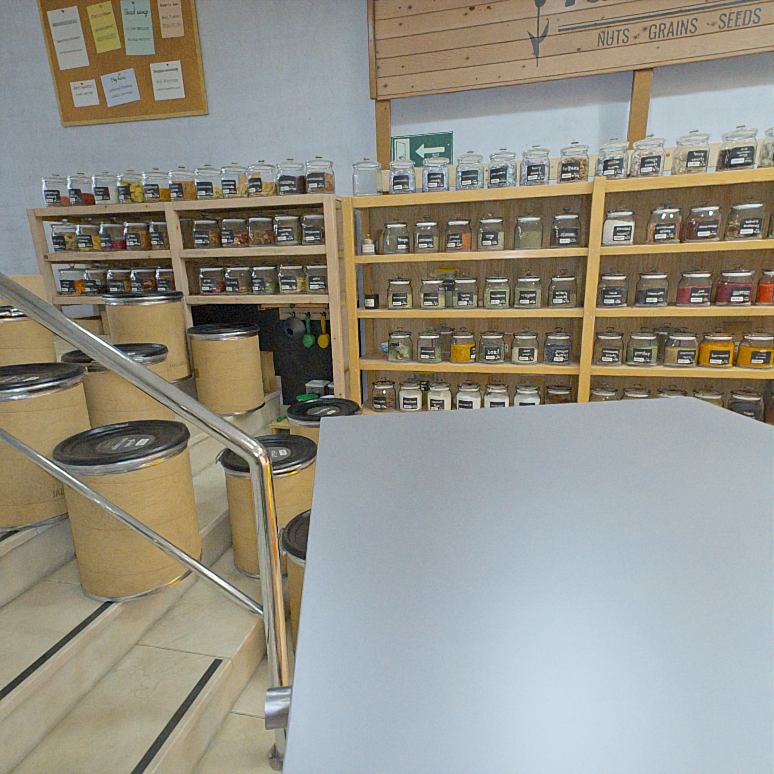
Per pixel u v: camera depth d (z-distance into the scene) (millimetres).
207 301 2561
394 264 2635
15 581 1437
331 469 568
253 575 1776
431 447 626
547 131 2353
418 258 2304
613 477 528
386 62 2330
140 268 2876
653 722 254
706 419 703
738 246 2009
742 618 324
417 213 2545
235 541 1802
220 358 2391
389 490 511
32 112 2937
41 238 2710
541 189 2118
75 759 1162
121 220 2942
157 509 1390
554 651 299
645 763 235
